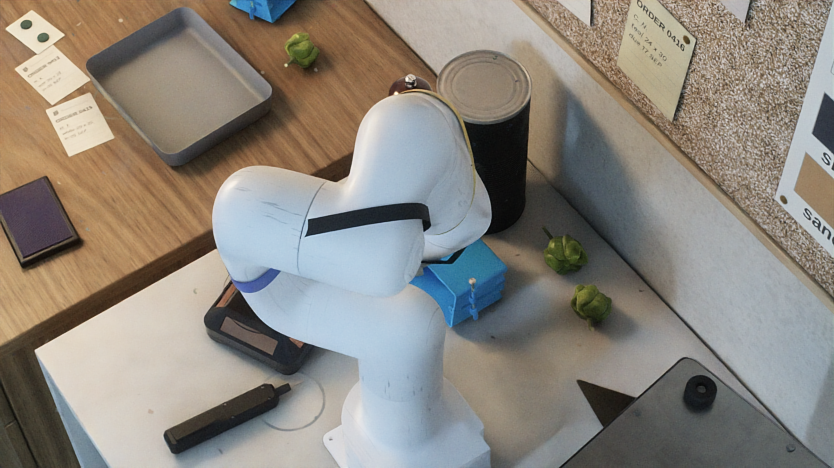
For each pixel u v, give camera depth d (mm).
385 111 1265
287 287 1410
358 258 1234
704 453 1227
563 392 1695
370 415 1540
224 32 2036
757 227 1496
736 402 1255
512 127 1679
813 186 1383
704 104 1474
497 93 1679
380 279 1239
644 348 1725
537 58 1743
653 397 1257
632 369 1710
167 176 1900
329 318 1431
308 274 1263
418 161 1247
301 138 1931
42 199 1866
